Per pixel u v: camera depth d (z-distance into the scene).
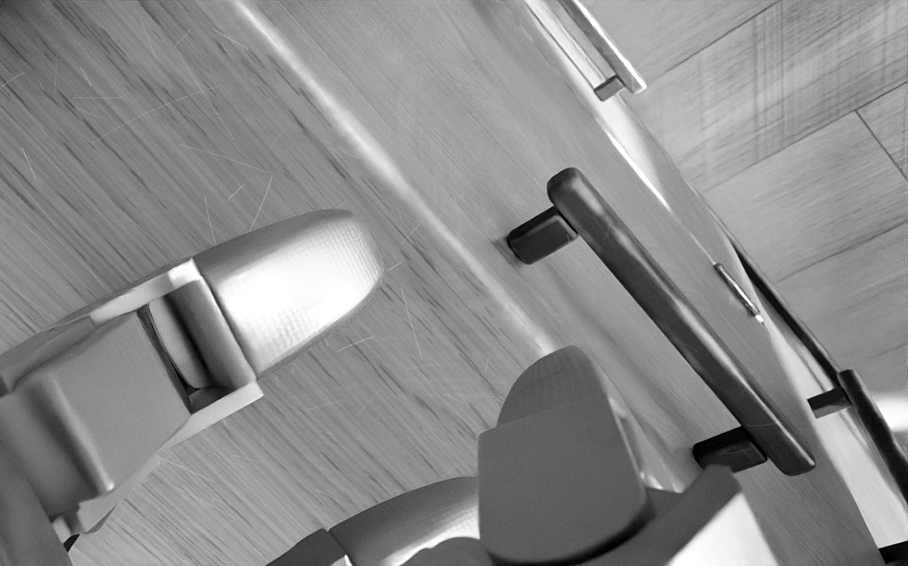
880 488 0.634
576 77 0.620
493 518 0.074
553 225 0.271
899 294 0.956
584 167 0.450
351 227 0.144
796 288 0.989
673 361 0.354
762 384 0.472
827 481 0.450
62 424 0.112
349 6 0.302
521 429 0.088
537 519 0.071
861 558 0.404
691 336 0.272
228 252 0.140
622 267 0.268
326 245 0.140
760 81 0.896
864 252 0.946
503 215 0.295
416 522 0.144
